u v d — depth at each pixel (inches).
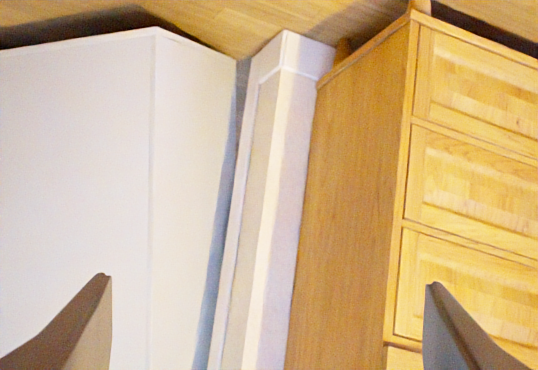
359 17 93.92
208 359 97.50
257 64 101.80
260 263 91.14
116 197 93.13
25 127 99.13
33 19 102.85
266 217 92.49
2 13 102.59
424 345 7.39
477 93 84.47
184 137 95.86
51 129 97.56
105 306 7.11
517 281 81.59
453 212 80.58
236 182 98.95
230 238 96.69
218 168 100.80
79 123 96.03
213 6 95.70
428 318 7.25
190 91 97.14
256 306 89.97
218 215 100.36
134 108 93.18
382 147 82.47
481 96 84.57
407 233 78.12
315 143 94.54
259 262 91.12
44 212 96.95
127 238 92.09
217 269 99.70
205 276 97.78
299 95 97.11
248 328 89.14
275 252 92.04
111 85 94.69
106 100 94.79
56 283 95.41
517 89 86.77
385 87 84.59
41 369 5.84
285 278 91.85
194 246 96.39
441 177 80.83
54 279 95.57
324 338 83.41
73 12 100.41
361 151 85.67
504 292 80.99
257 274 90.75
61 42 98.00
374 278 78.41
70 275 94.72
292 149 95.37
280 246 92.40
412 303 76.81
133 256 91.58
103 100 94.96
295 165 95.09
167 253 92.51
